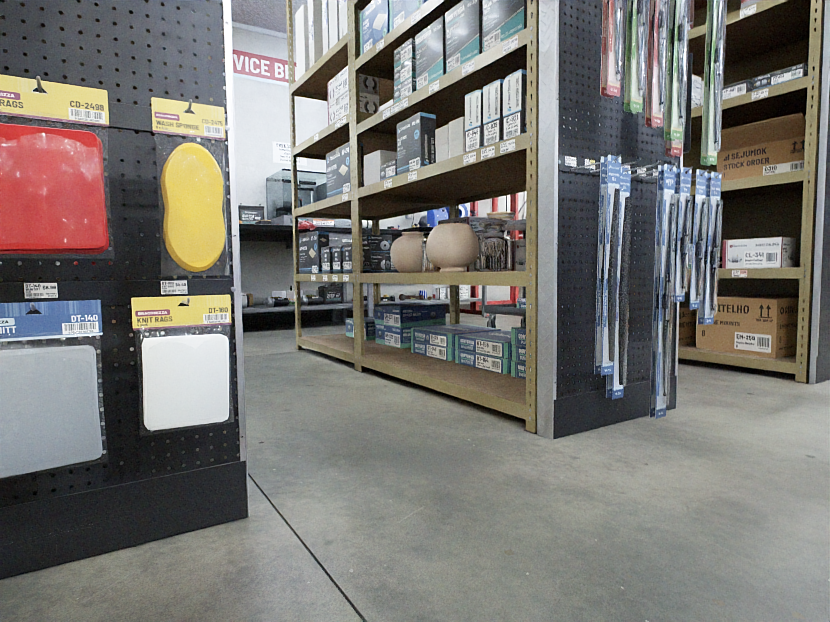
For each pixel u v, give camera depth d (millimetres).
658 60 1436
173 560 895
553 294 1468
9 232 691
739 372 2443
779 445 1433
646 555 891
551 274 1471
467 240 2000
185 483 981
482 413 1796
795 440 1473
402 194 2642
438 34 1905
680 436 1522
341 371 2598
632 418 1692
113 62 885
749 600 767
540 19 1459
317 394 2110
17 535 849
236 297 1010
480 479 1226
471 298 5629
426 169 1991
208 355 875
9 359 700
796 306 2414
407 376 2189
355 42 2494
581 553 900
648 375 1729
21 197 696
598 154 1540
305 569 862
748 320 2446
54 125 847
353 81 2483
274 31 4890
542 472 1264
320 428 1647
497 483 1202
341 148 2684
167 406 845
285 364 2821
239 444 1031
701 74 3094
